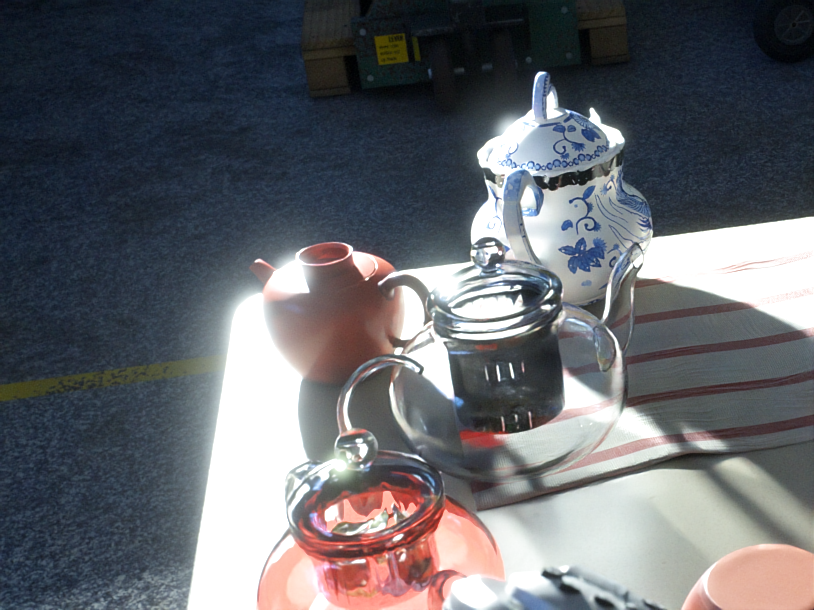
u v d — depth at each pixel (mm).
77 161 3652
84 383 2696
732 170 3353
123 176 3549
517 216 1068
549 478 966
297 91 4003
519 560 896
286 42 4384
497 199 1131
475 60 3756
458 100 3866
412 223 3213
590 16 3967
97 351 2799
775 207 3165
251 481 990
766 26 3884
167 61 4292
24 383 2711
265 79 4104
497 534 920
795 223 1282
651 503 938
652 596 859
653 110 3714
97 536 2284
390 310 1069
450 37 3860
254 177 3495
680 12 4402
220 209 3343
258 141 3697
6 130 3871
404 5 3812
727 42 4135
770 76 3874
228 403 1079
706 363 1083
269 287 1071
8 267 3146
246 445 1029
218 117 3863
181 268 3089
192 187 3465
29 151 3730
